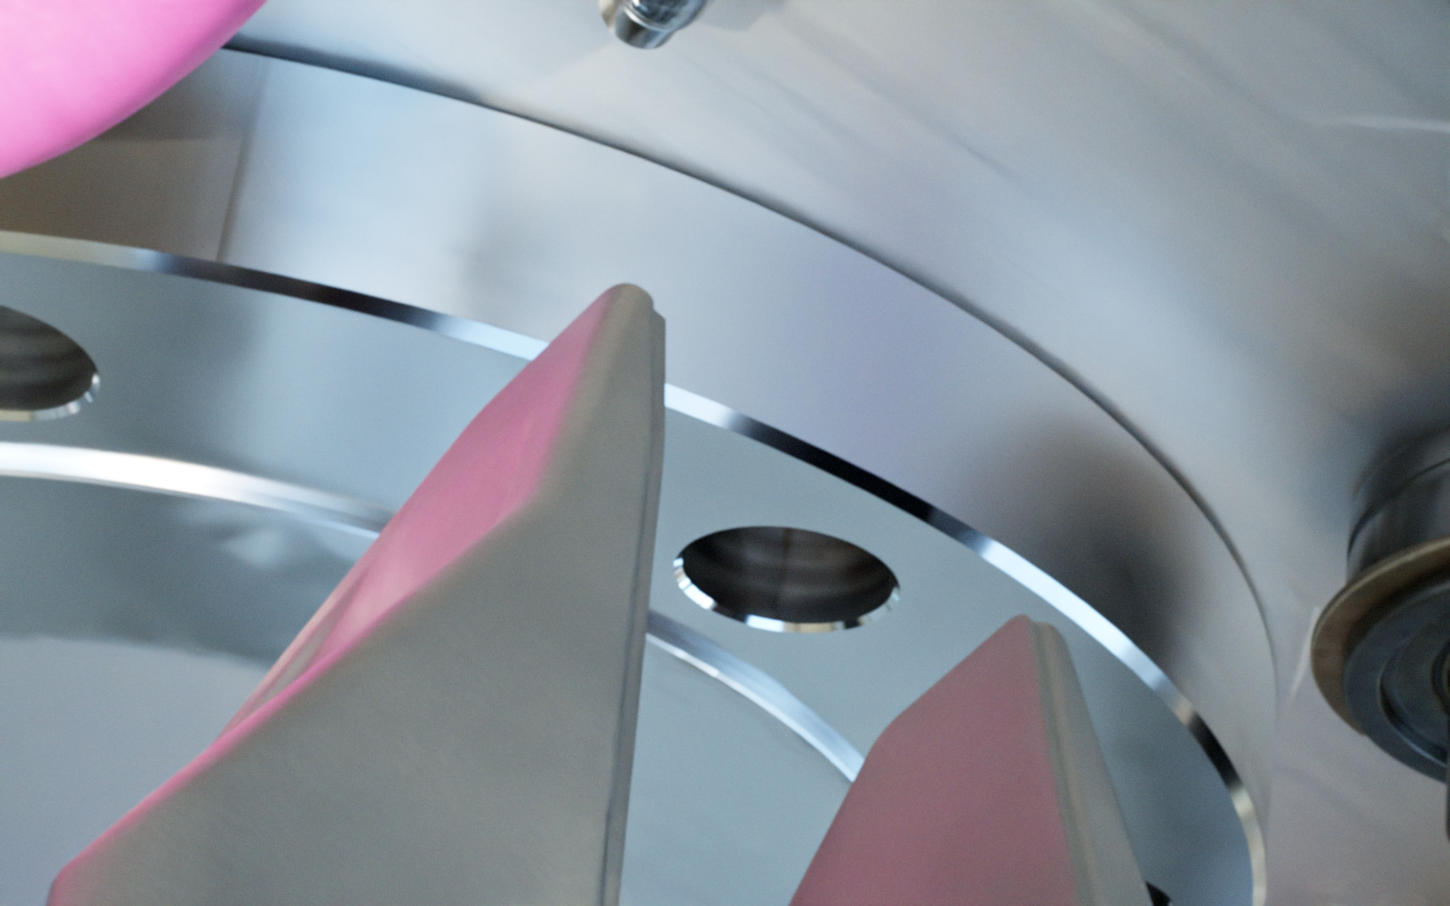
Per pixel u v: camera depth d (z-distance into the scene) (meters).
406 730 0.139
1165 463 0.346
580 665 0.153
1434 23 0.282
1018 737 0.189
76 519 0.331
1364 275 0.314
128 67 0.248
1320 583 0.363
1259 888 0.375
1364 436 0.337
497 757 0.143
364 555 0.186
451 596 0.149
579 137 0.309
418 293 0.297
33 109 0.250
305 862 0.128
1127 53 0.291
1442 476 0.329
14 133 0.252
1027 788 0.186
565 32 0.298
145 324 0.302
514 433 0.179
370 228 0.299
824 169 0.310
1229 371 0.330
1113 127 0.300
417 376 0.304
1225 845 0.366
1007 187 0.309
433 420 0.310
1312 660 0.342
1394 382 0.329
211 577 0.338
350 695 0.138
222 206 0.297
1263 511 0.352
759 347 0.309
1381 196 0.304
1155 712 0.342
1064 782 0.185
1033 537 0.323
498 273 0.300
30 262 0.296
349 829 0.131
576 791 0.146
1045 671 0.193
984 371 0.325
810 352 0.312
